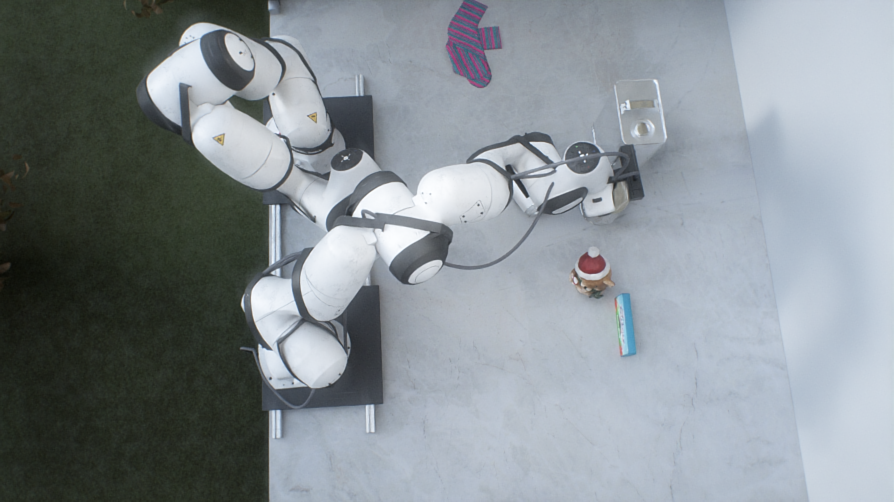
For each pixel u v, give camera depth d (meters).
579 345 1.720
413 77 1.884
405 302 1.739
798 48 1.582
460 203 1.182
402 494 1.631
